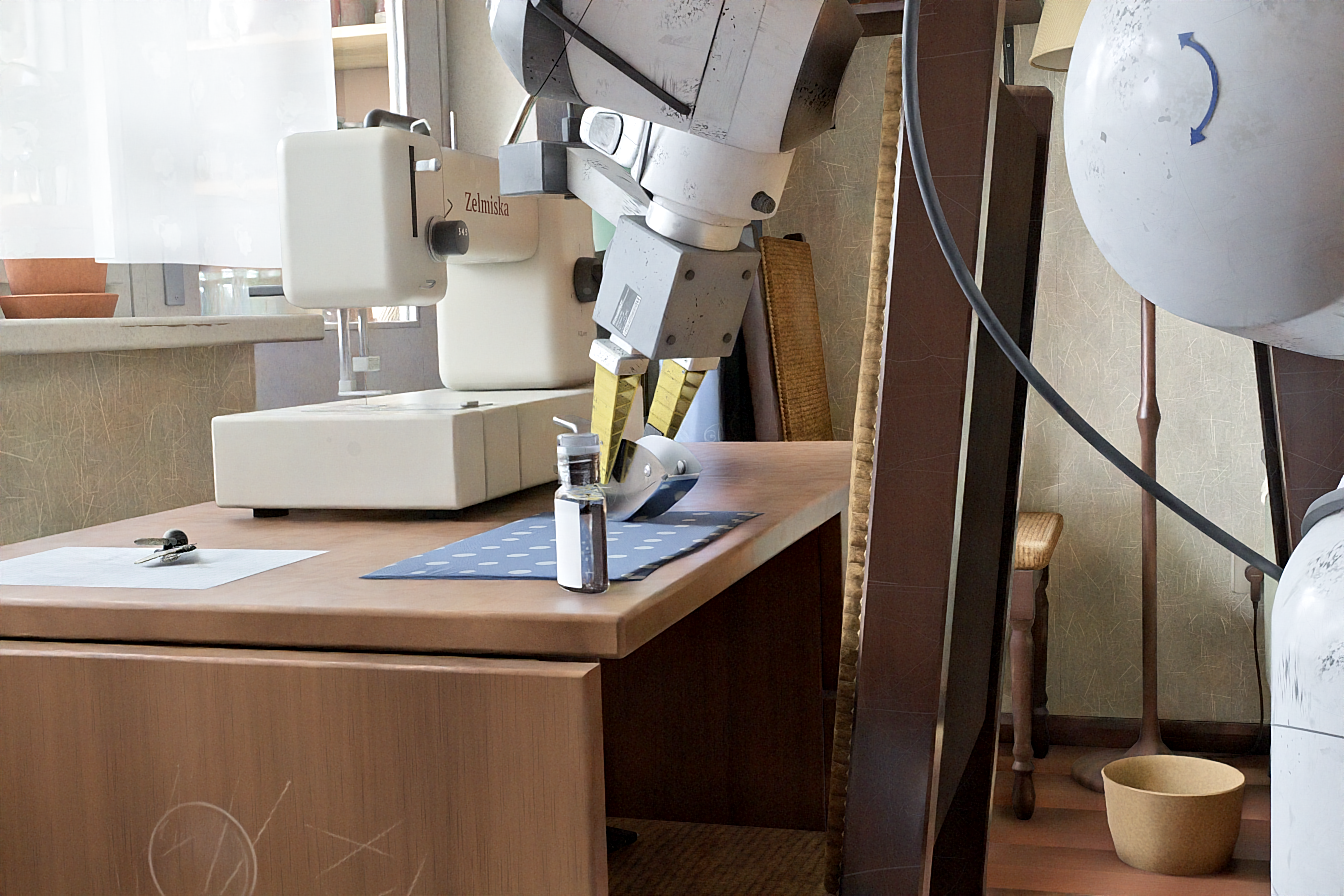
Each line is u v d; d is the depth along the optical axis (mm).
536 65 780
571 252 1314
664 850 1164
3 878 769
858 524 788
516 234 1240
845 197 3179
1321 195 297
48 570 866
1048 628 3140
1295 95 294
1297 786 391
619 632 689
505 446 1089
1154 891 2350
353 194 1046
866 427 782
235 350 1881
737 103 775
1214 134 305
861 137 3159
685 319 923
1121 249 339
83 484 1613
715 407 2692
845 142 3169
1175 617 3069
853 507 788
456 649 712
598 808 685
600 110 939
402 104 2704
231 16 1642
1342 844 376
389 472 1029
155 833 742
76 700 748
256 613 739
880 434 744
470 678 688
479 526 999
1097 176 335
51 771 755
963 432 742
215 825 732
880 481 746
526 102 1526
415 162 1052
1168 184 316
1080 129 339
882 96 3140
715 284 925
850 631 794
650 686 1284
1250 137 300
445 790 696
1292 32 294
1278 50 295
